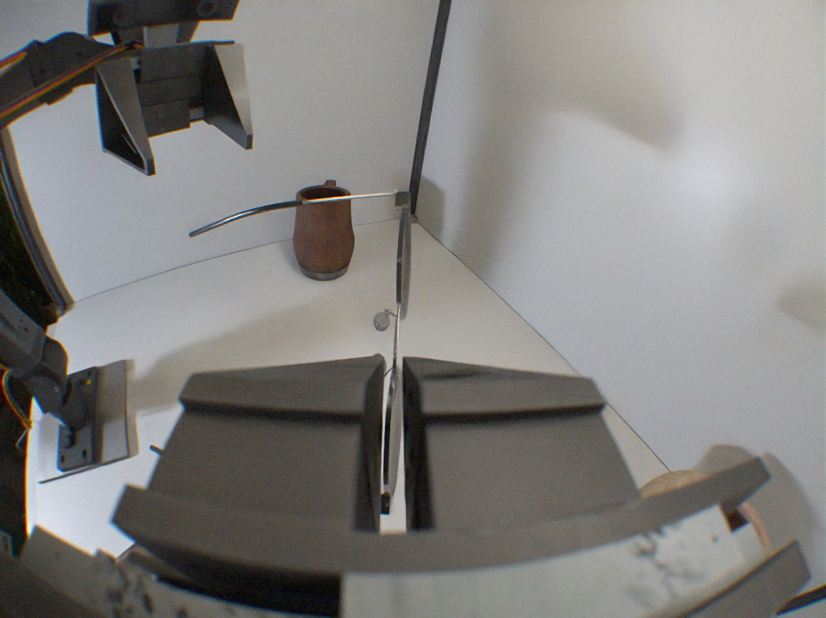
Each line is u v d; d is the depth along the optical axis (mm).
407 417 80
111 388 409
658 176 382
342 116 657
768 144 232
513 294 709
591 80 407
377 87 648
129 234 538
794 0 102
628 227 450
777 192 244
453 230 818
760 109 223
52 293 460
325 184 655
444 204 816
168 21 148
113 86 123
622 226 458
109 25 112
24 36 157
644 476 457
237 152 583
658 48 299
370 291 694
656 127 356
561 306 609
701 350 391
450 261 819
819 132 165
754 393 323
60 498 263
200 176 567
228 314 586
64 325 473
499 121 590
